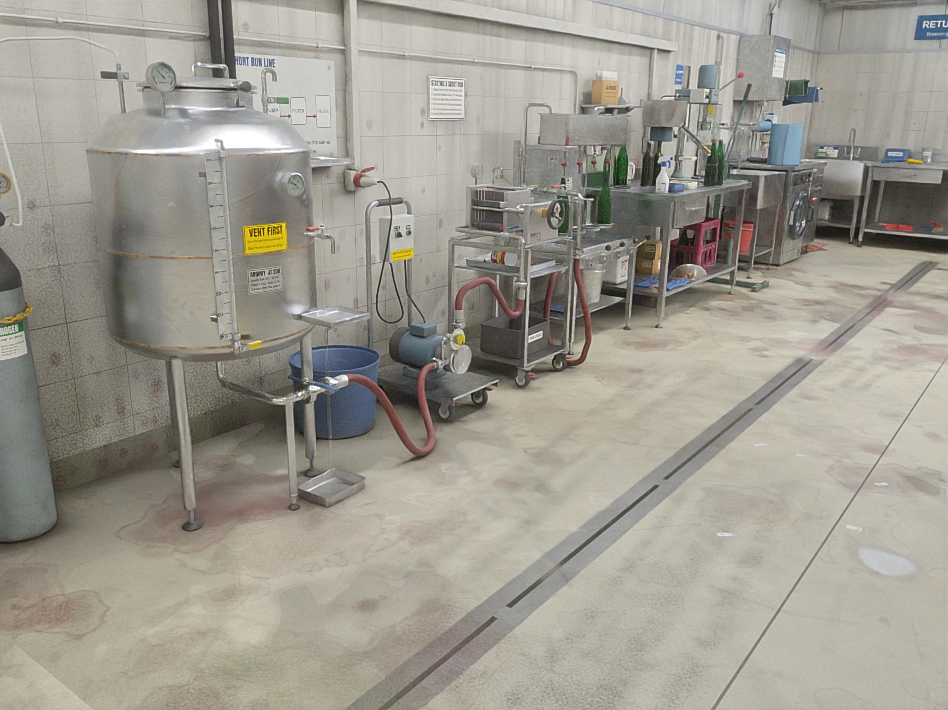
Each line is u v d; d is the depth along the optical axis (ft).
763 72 23.162
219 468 10.055
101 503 9.121
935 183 28.481
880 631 7.092
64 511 8.927
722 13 22.025
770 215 24.072
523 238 12.682
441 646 6.789
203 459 10.304
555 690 6.297
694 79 21.384
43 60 8.336
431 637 6.903
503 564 8.036
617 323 17.336
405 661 6.598
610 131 15.307
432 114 13.295
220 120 7.623
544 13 15.320
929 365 14.770
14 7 8.025
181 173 7.429
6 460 7.978
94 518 8.788
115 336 8.233
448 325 13.724
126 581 7.637
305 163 8.331
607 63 17.573
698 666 6.599
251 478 9.800
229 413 11.140
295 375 10.885
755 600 7.513
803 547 8.452
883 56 28.561
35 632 6.878
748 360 14.879
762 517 9.069
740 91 23.666
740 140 25.002
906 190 29.075
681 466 10.463
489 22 14.050
